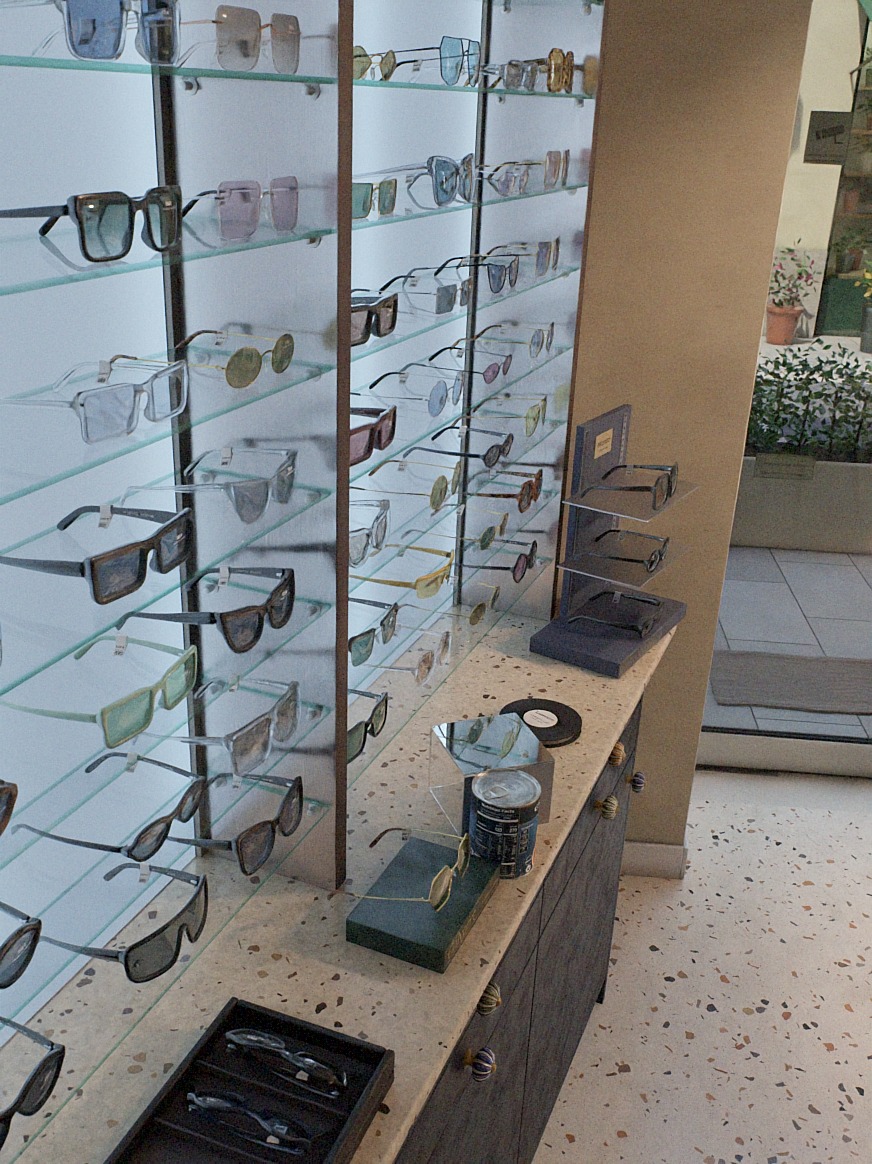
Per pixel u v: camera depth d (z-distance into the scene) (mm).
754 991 2561
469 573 2183
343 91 1041
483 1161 1642
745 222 2286
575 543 2047
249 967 1274
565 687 1913
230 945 1306
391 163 1599
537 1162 2127
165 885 1398
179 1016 1203
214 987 1244
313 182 1075
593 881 2079
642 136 2240
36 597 1075
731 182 2259
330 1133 1049
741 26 2148
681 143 2238
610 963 2627
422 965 1279
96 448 1116
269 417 1188
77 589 1130
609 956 2467
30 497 1041
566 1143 2168
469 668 1964
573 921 1962
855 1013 2509
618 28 2168
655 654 2040
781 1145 2181
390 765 1670
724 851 3041
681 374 2419
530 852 1433
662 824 2873
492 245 1935
